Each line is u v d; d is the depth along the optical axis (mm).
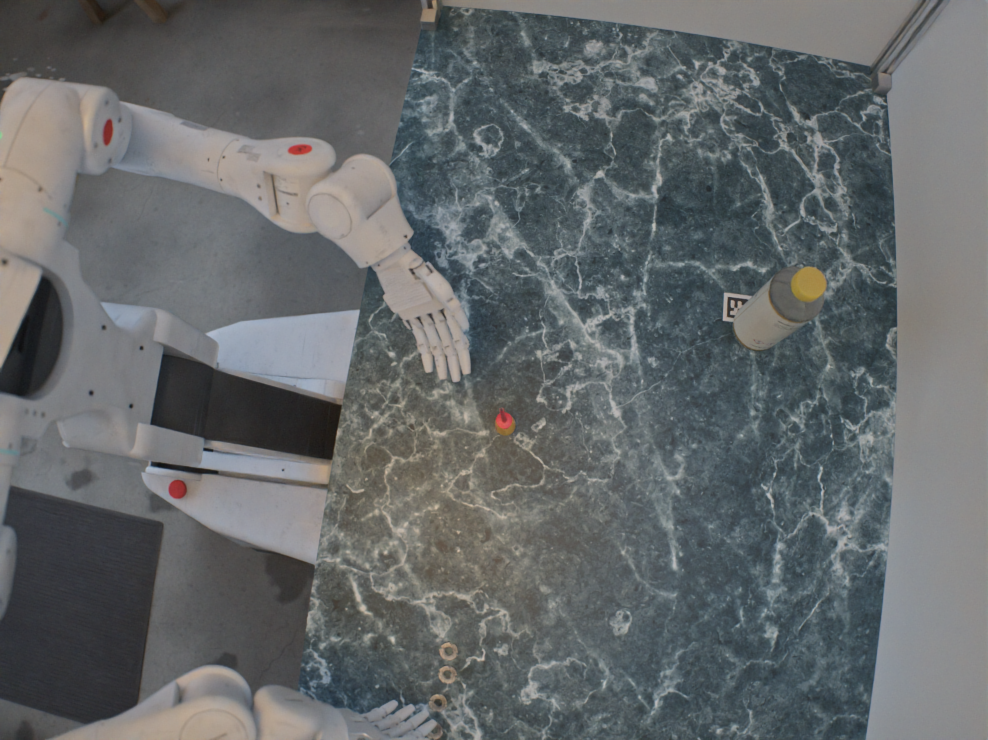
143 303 1853
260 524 1344
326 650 957
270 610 1666
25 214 552
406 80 1982
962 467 804
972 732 676
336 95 1978
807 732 911
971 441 792
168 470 1284
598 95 1139
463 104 1141
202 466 1306
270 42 2031
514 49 1163
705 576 967
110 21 2083
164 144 840
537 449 1014
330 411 1279
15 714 1607
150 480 1367
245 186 818
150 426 836
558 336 1050
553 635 955
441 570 979
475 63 1159
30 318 591
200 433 990
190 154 831
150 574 1684
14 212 545
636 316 1054
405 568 981
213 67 2019
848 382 1023
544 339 1049
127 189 1934
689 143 1116
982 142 822
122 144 795
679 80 1143
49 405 608
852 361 1030
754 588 961
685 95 1136
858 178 1097
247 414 1090
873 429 1006
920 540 877
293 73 2001
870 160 1104
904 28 1015
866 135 1115
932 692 770
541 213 1094
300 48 2022
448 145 1124
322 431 1257
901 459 970
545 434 1018
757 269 1066
